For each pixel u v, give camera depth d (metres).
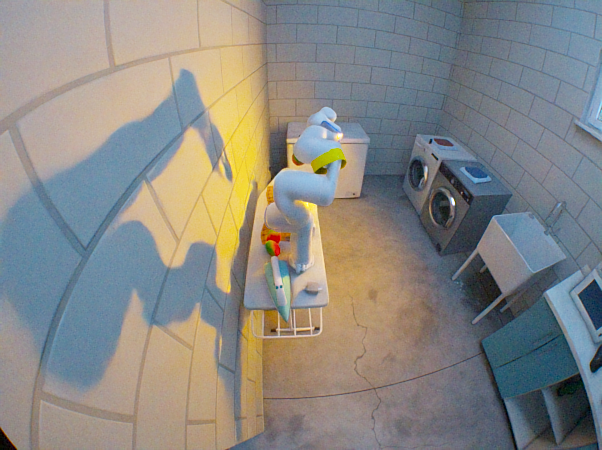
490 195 1.673
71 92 0.159
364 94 2.566
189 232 0.595
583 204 0.937
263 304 0.877
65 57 0.126
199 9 0.499
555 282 1.146
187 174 0.592
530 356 0.834
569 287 0.827
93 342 0.176
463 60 2.122
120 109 0.282
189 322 0.511
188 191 0.598
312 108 2.623
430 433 0.899
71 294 0.163
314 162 0.629
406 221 2.597
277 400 1.133
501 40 1.459
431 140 2.346
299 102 2.555
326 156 0.613
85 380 0.127
